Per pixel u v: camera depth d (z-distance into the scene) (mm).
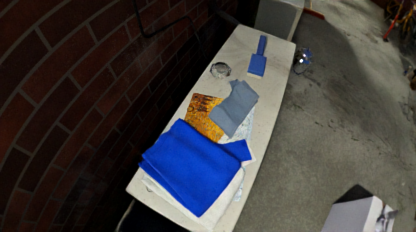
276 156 1178
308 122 1318
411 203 853
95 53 421
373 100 1457
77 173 506
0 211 210
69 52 345
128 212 970
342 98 1454
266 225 945
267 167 1139
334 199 1000
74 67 376
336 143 1220
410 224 739
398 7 2166
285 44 744
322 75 1596
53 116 363
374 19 2642
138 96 699
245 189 436
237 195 427
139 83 670
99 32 402
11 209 253
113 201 794
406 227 741
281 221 953
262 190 1061
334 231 771
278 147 1213
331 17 2313
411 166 1049
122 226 921
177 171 435
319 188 1049
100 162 612
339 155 1168
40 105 317
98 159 595
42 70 294
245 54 696
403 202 885
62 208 463
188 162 443
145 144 919
